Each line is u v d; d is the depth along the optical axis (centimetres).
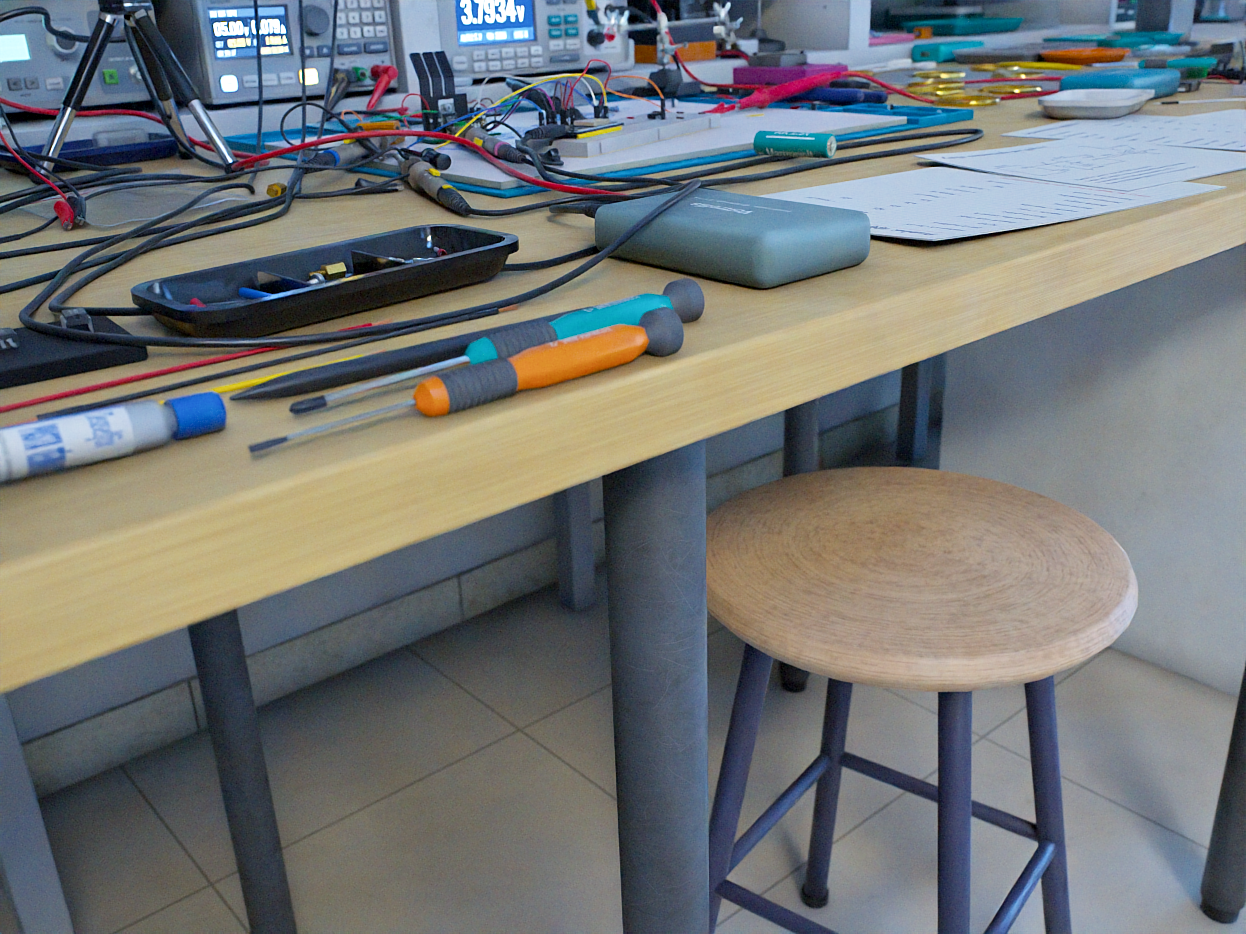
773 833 126.3
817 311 38.8
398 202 62.3
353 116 99.6
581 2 113.2
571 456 32.4
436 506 29.9
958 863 76.9
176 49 95.4
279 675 153.3
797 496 91.0
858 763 104.0
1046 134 77.3
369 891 120.4
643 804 48.8
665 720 47.0
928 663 68.8
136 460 28.4
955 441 168.4
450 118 81.1
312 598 154.4
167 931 116.3
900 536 83.8
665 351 34.4
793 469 138.7
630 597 45.1
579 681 155.4
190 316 36.4
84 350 35.5
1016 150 70.5
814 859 112.7
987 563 79.5
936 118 84.3
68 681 135.9
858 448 224.0
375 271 40.2
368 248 45.6
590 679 155.7
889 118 83.4
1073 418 152.9
